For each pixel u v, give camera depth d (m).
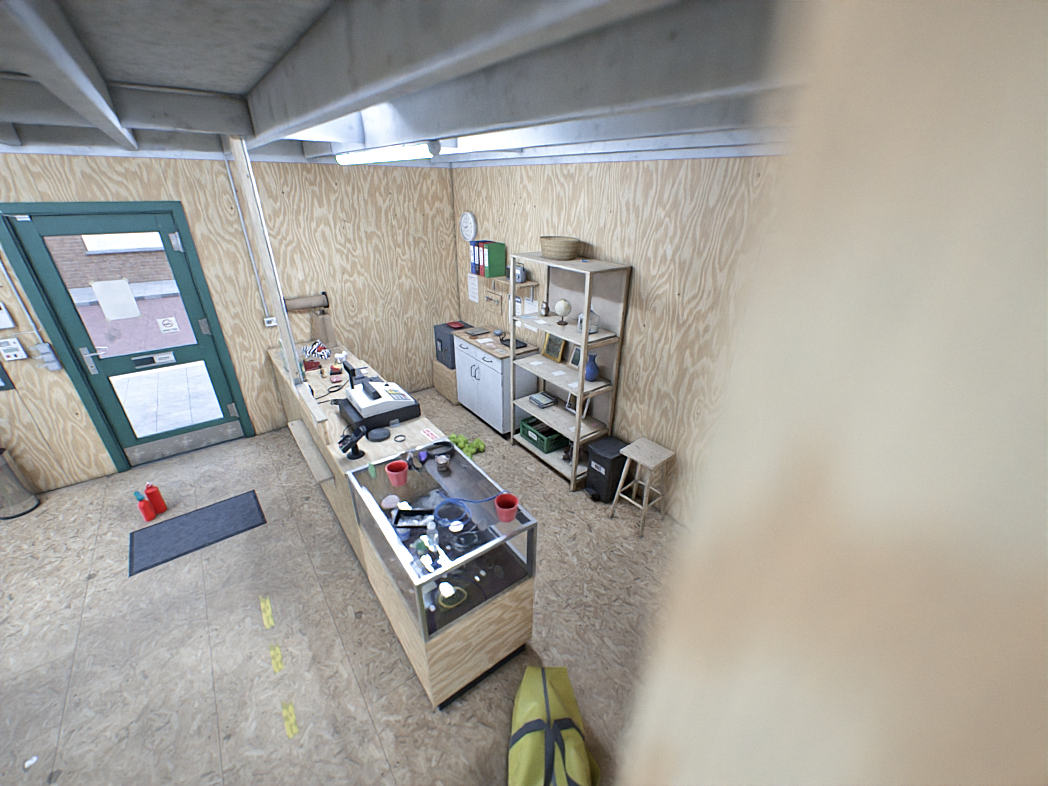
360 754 1.917
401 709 2.082
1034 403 0.068
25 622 2.466
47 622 2.468
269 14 1.084
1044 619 0.074
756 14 0.842
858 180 0.079
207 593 2.653
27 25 0.588
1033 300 0.066
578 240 3.091
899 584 0.091
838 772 0.114
